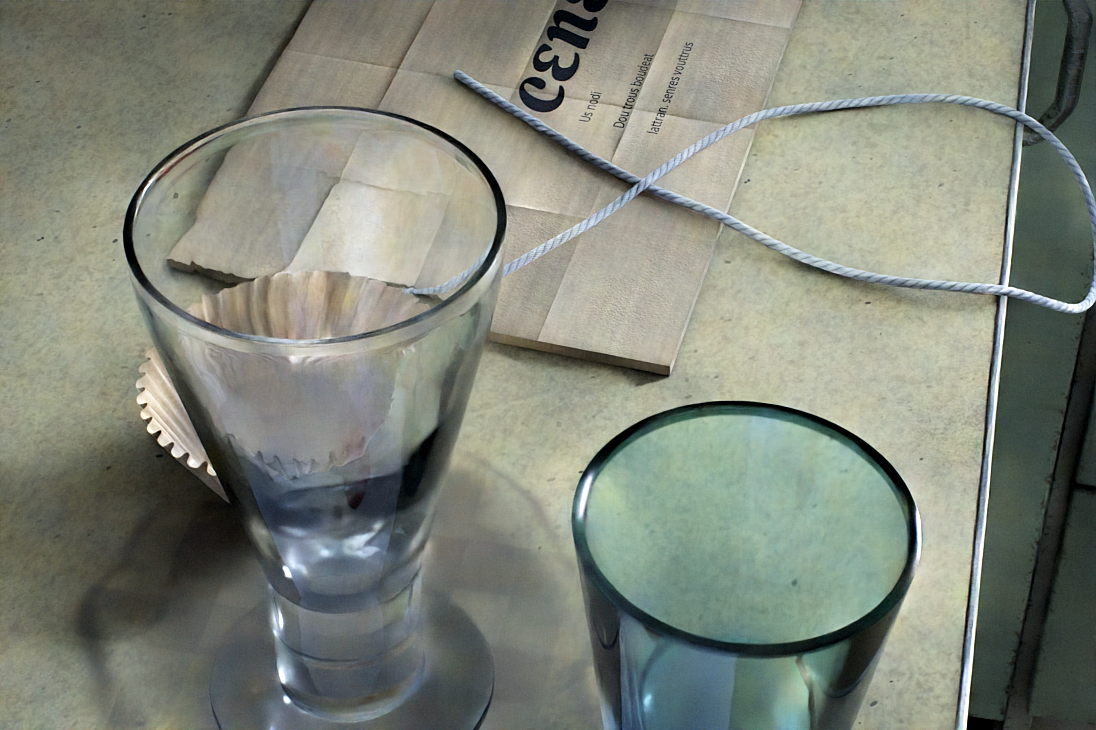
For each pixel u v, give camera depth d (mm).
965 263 782
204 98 845
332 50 858
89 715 653
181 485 714
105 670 664
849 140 828
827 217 799
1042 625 1567
